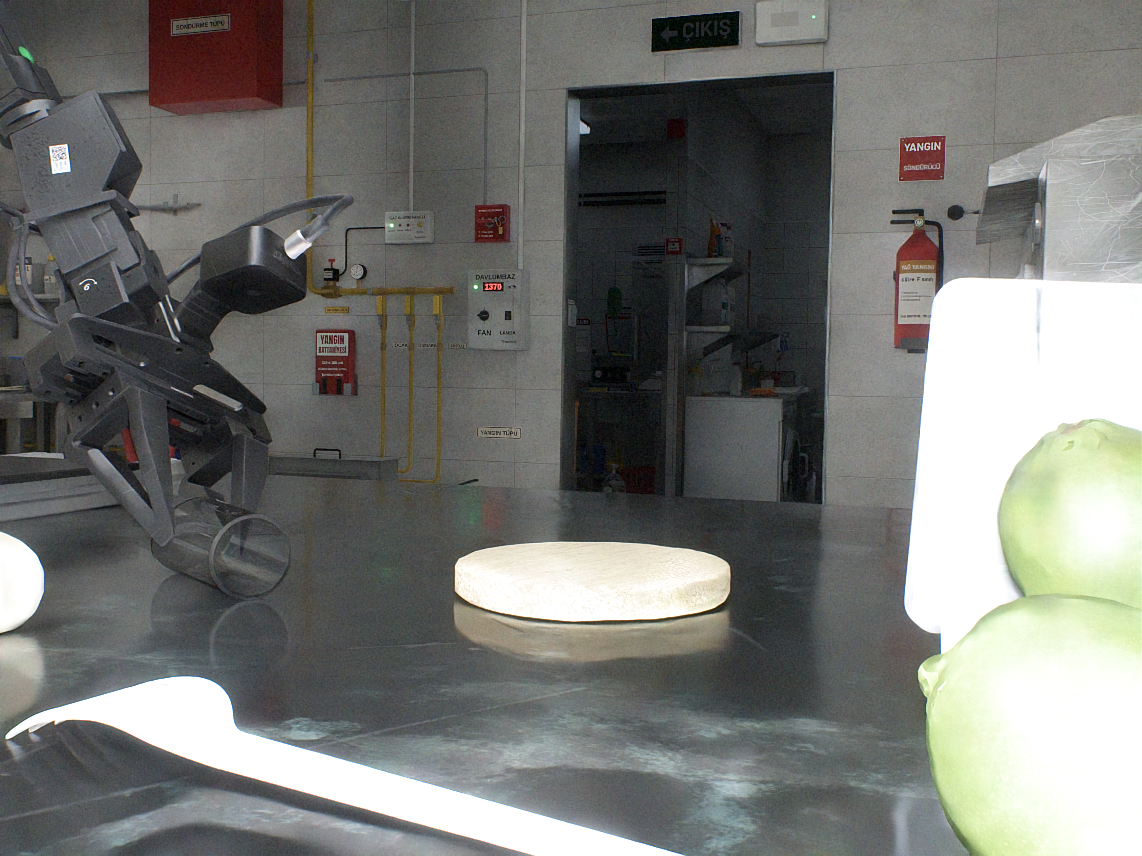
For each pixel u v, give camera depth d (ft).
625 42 14.289
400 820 0.898
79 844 0.843
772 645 1.505
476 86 14.970
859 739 1.118
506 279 14.644
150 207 16.571
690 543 2.413
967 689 0.728
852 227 13.483
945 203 13.133
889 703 1.244
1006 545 1.159
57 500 2.715
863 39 13.353
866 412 13.520
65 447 1.898
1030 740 0.683
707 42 13.802
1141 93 12.427
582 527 2.639
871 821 0.911
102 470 1.868
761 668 1.385
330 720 1.152
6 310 17.687
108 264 2.104
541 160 14.719
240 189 16.215
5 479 2.443
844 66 13.435
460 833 0.859
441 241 15.227
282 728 1.123
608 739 1.106
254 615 1.638
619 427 30.916
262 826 0.882
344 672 1.336
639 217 30.488
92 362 1.867
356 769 0.938
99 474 1.865
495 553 1.907
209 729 1.027
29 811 0.904
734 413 20.567
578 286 31.128
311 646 1.459
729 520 2.811
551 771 1.014
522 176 14.736
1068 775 0.669
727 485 20.664
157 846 0.842
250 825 0.883
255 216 16.153
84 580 1.885
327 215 2.034
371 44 15.443
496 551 1.928
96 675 1.305
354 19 15.511
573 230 14.913
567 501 3.174
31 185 2.200
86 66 16.998
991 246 12.991
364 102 15.520
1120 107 12.500
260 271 1.991
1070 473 1.092
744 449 20.535
